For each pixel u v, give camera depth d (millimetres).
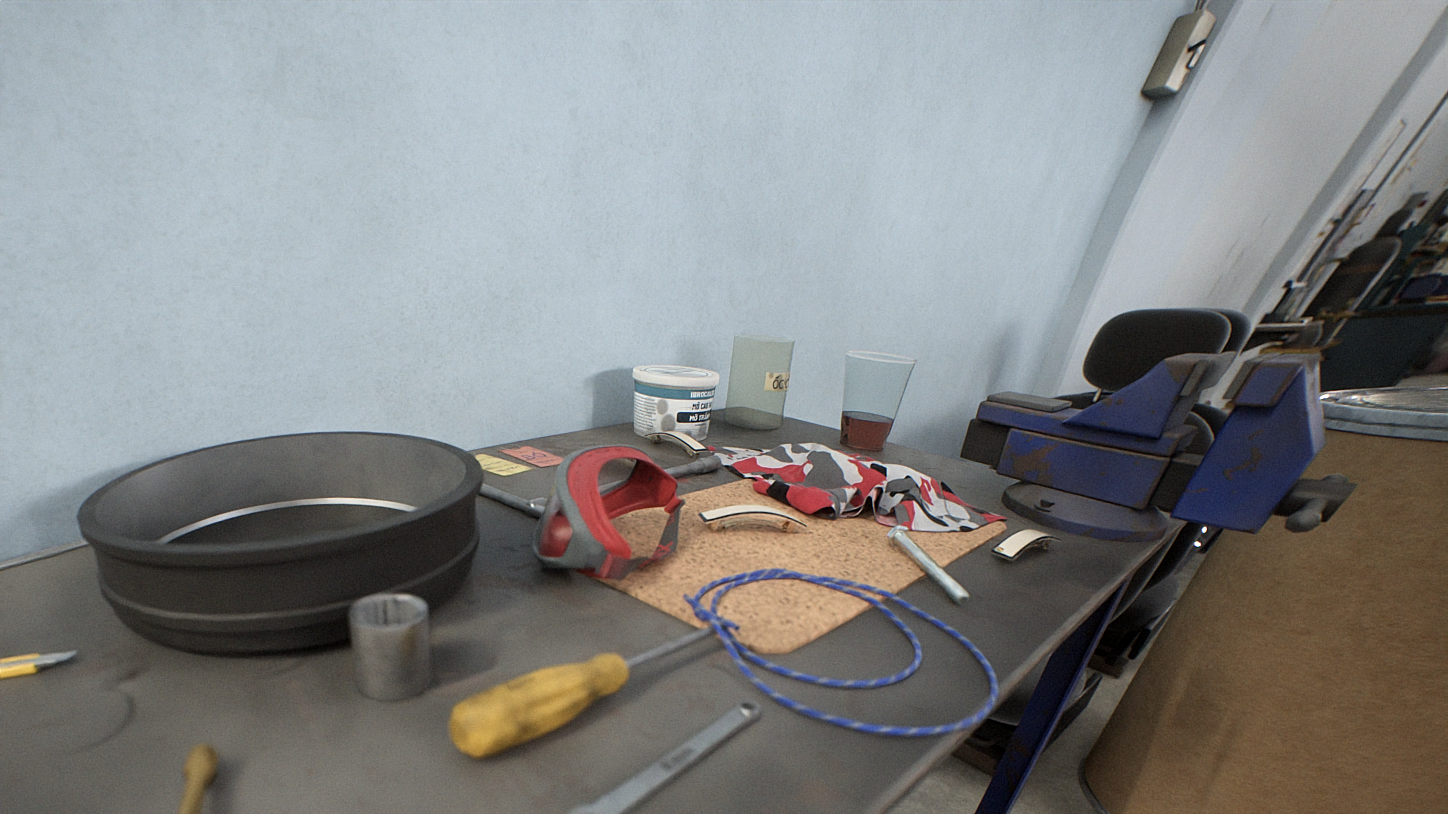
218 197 579
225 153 565
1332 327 4557
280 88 564
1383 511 1021
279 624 419
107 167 520
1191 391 556
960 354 1599
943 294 1421
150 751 365
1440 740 1054
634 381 913
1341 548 1063
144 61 501
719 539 598
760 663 428
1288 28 1946
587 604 501
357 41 580
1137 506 626
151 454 654
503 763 355
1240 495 564
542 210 775
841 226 1108
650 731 375
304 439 623
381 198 664
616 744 366
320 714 392
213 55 525
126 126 514
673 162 848
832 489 649
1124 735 1462
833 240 1112
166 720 388
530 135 721
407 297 734
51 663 435
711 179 897
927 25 1012
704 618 453
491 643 455
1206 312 1401
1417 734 1063
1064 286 1833
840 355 1276
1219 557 1263
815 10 867
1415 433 986
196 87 529
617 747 364
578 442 897
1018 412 682
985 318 1602
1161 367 570
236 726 383
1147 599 1954
